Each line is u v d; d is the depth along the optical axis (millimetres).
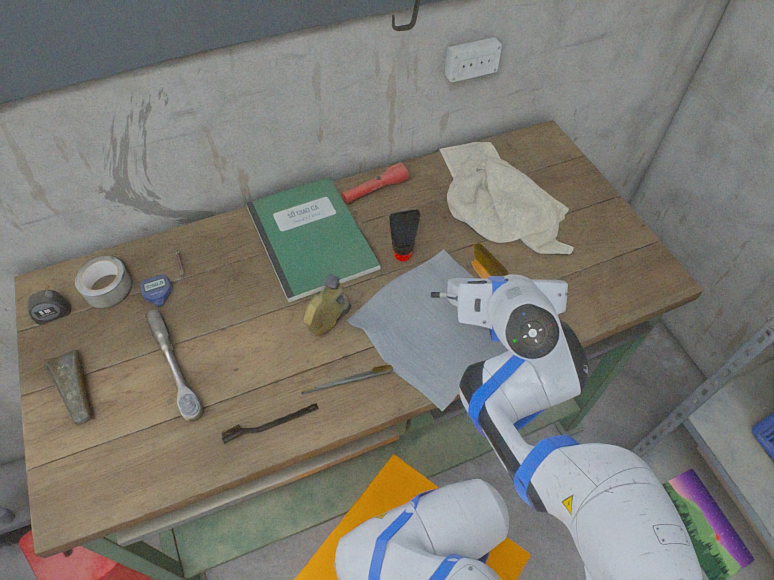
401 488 1158
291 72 1133
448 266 1244
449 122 1424
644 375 2044
